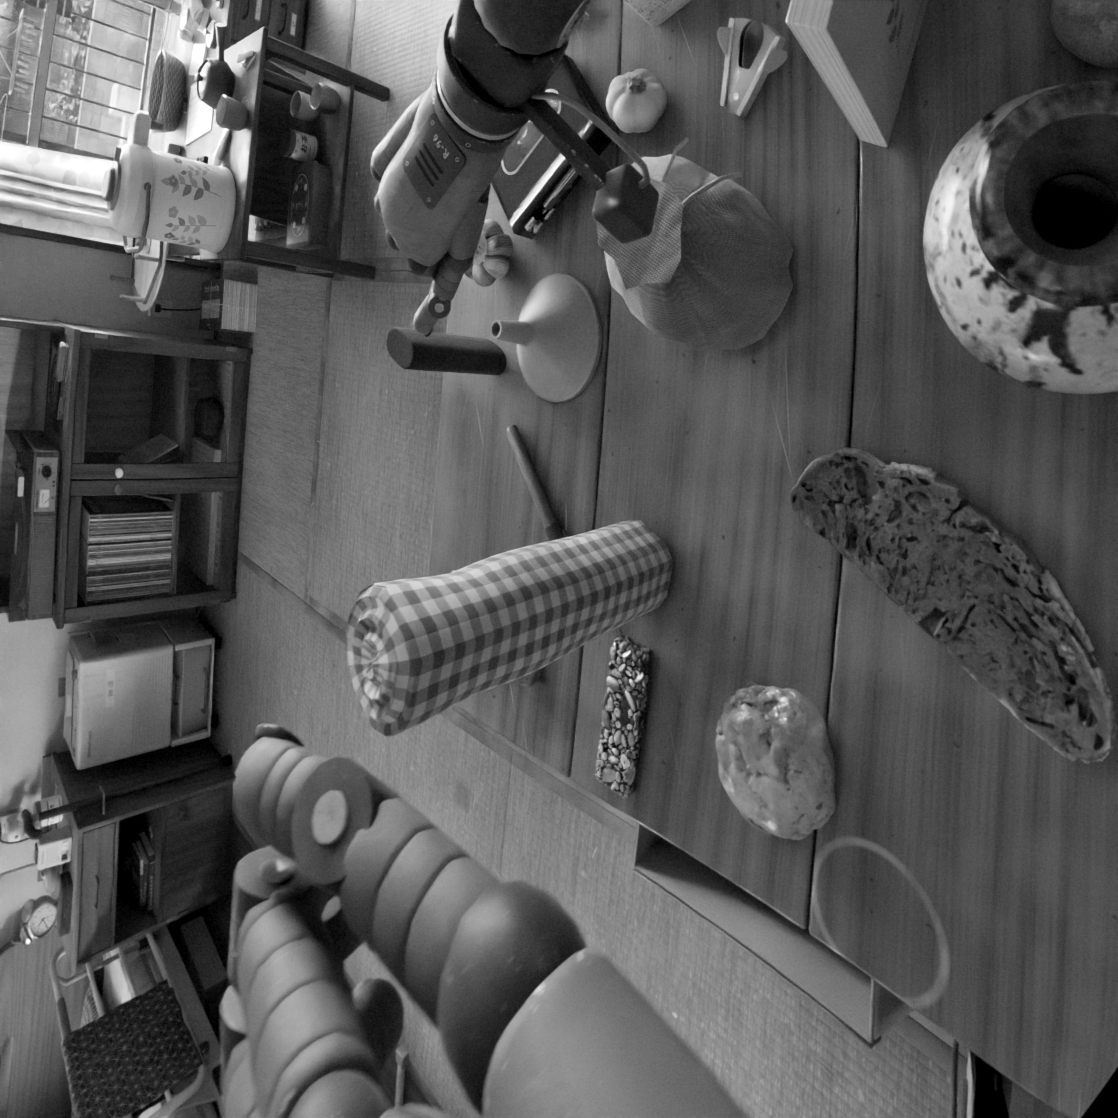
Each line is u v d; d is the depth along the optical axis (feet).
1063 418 1.009
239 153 5.467
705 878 2.896
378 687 0.989
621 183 1.026
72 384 6.412
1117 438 0.957
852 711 1.205
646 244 1.295
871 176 1.292
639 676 1.544
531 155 1.918
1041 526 1.016
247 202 5.306
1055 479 1.009
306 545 6.766
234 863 7.418
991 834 1.020
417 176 1.353
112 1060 5.632
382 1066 0.424
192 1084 5.576
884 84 1.143
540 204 1.896
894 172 1.256
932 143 1.203
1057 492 1.005
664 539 1.584
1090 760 0.916
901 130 1.251
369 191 6.503
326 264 5.893
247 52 5.403
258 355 7.924
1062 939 0.944
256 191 6.487
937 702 1.099
